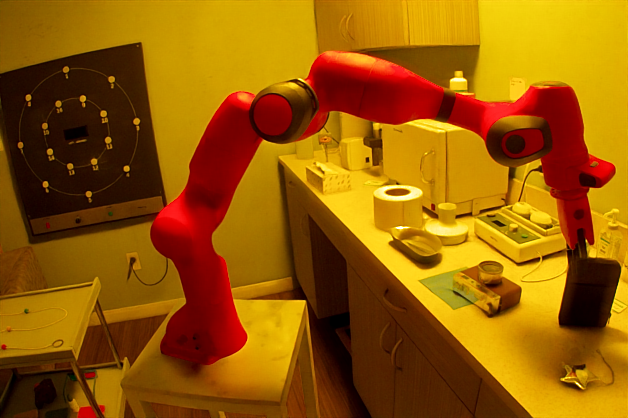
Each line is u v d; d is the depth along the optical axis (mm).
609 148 944
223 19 2081
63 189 2049
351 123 2158
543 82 613
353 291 1477
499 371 661
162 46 2033
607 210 985
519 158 623
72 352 882
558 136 600
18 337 950
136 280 2384
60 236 2163
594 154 1001
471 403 778
